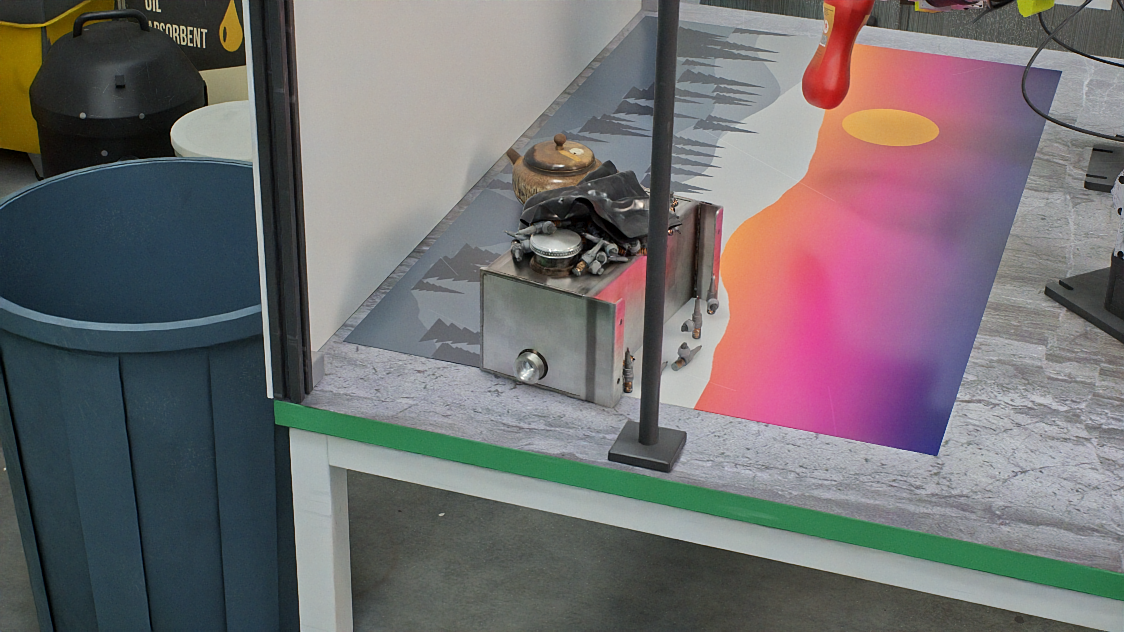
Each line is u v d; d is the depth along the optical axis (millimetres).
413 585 2983
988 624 2925
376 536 3098
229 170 2778
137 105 3751
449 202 2250
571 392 1883
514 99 2410
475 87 2267
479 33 2248
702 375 1927
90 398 2399
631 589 2985
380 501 3187
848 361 1958
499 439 1815
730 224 2239
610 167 2007
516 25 2368
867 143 2459
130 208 2791
